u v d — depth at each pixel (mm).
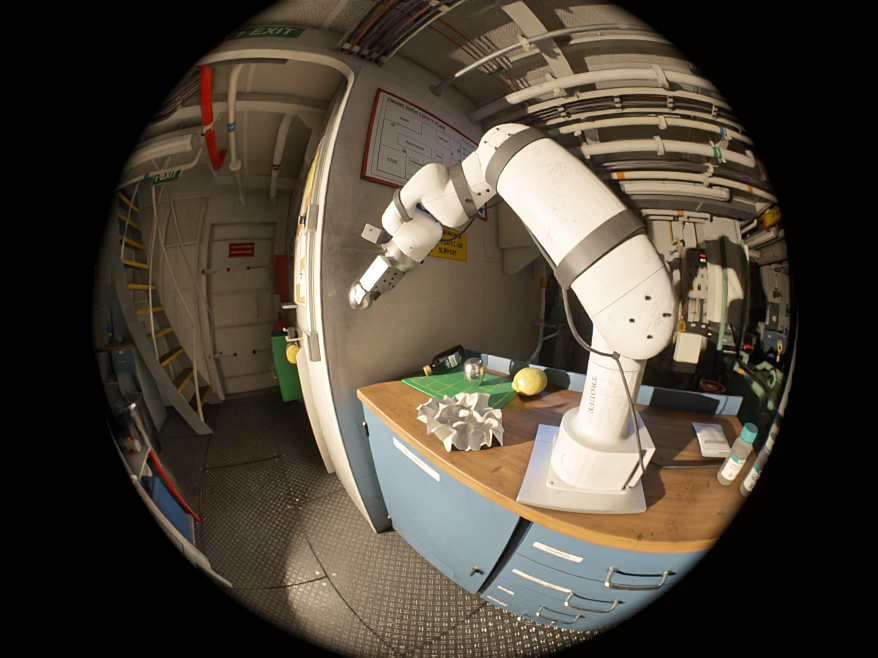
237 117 448
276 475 815
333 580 296
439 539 364
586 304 140
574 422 241
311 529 543
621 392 179
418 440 343
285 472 871
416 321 729
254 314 1790
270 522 468
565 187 124
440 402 460
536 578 158
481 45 406
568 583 110
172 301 916
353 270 553
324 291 500
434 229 381
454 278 847
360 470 589
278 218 1768
